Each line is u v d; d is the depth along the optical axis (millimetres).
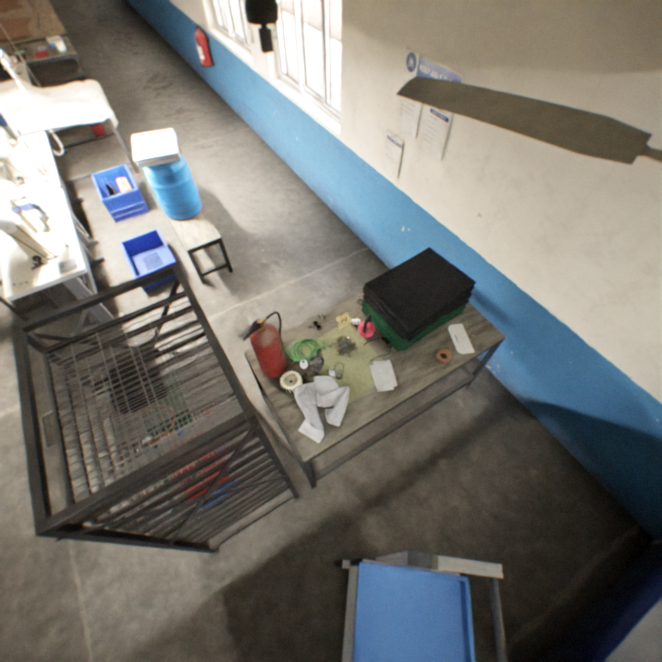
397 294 2087
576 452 2516
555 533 2291
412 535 2295
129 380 1568
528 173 1902
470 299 2765
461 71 1973
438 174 2468
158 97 5945
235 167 4726
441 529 2312
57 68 6703
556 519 2336
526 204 1993
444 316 2205
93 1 9151
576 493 2423
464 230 2493
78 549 2278
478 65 1874
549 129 706
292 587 2150
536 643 1991
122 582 2176
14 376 2993
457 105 789
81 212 4230
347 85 2896
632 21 1299
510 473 2501
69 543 2297
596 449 2346
